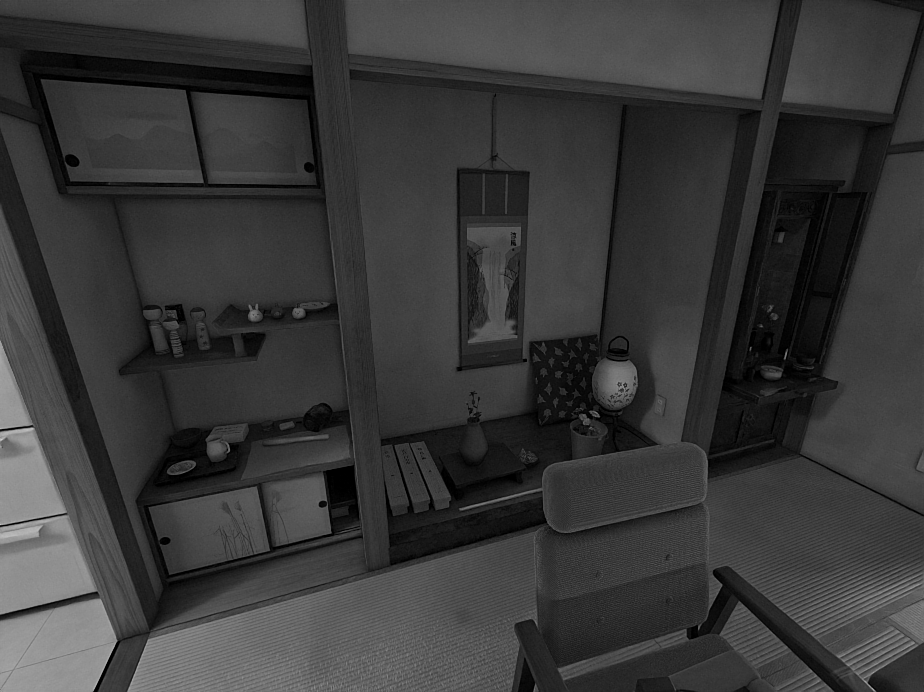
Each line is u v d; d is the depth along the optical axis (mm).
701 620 1176
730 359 2374
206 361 1792
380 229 2448
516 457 2442
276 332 2219
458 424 3042
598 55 1585
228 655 1577
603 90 1619
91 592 1780
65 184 1436
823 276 2497
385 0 1308
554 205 2772
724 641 1165
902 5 1982
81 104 1392
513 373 3068
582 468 1023
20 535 1587
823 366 2648
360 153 2292
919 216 2158
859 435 2517
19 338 1245
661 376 2686
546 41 1506
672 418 2638
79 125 1406
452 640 1625
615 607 1090
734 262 2120
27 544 1637
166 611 1750
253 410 2302
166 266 1965
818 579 1882
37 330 1254
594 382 2678
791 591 1823
